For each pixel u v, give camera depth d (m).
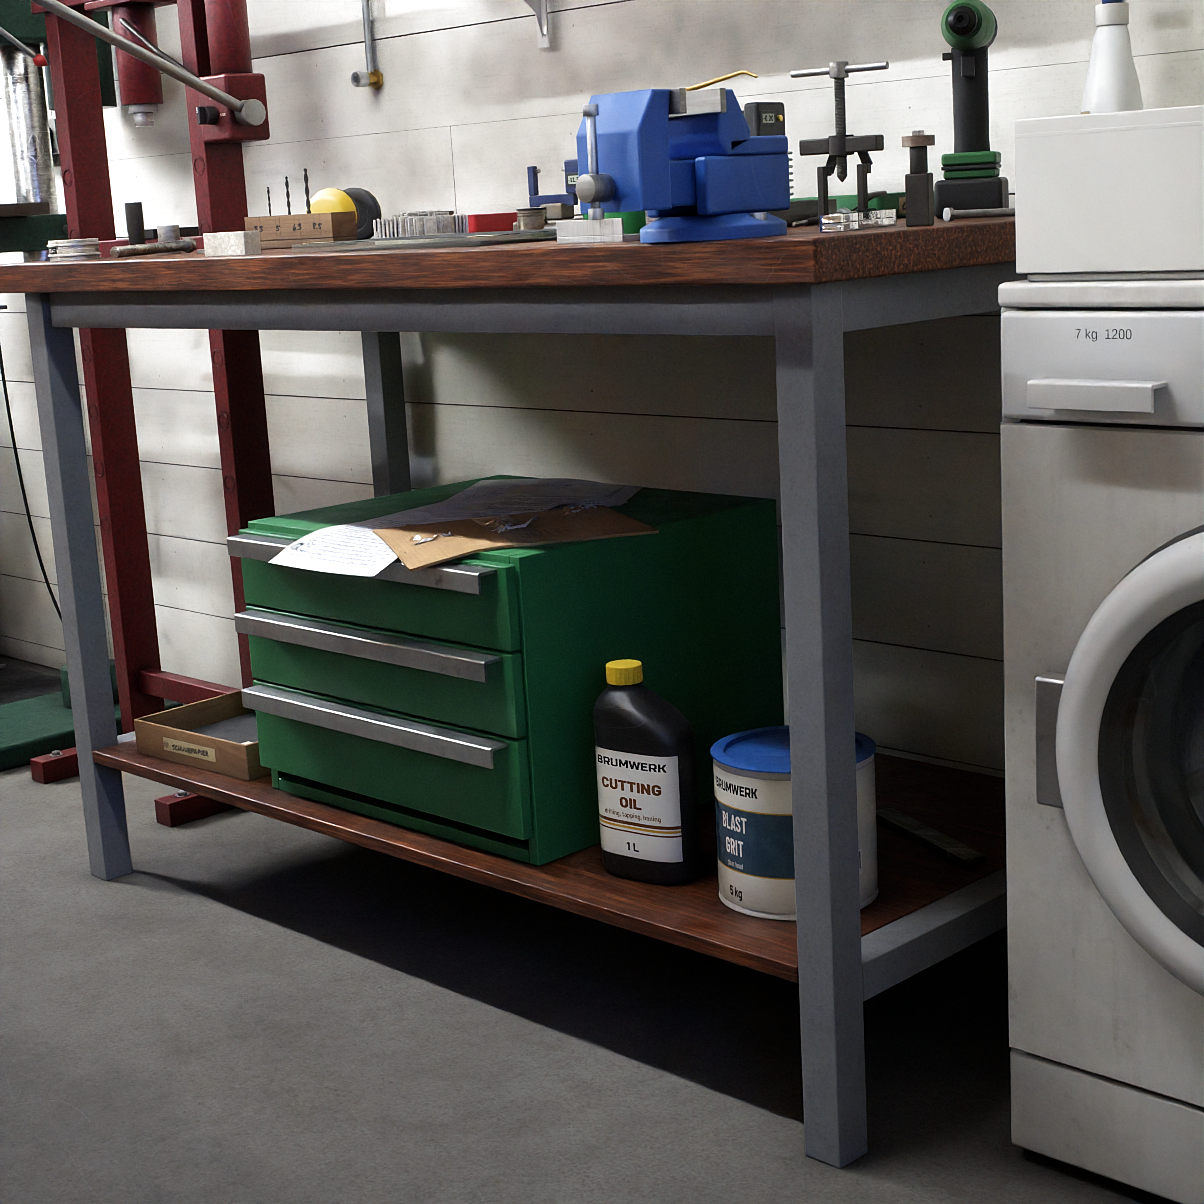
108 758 2.785
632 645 2.289
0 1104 2.145
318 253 2.198
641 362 2.812
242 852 2.951
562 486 2.649
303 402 3.414
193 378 3.647
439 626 2.238
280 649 2.477
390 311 2.170
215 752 2.658
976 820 2.290
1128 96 2.066
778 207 1.844
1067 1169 1.875
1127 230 1.632
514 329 2.030
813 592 1.789
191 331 3.623
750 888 2.021
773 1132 1.981
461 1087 2.123
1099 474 1.689
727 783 2.021
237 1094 2.136
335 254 2.153
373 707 2.363
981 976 2.338
